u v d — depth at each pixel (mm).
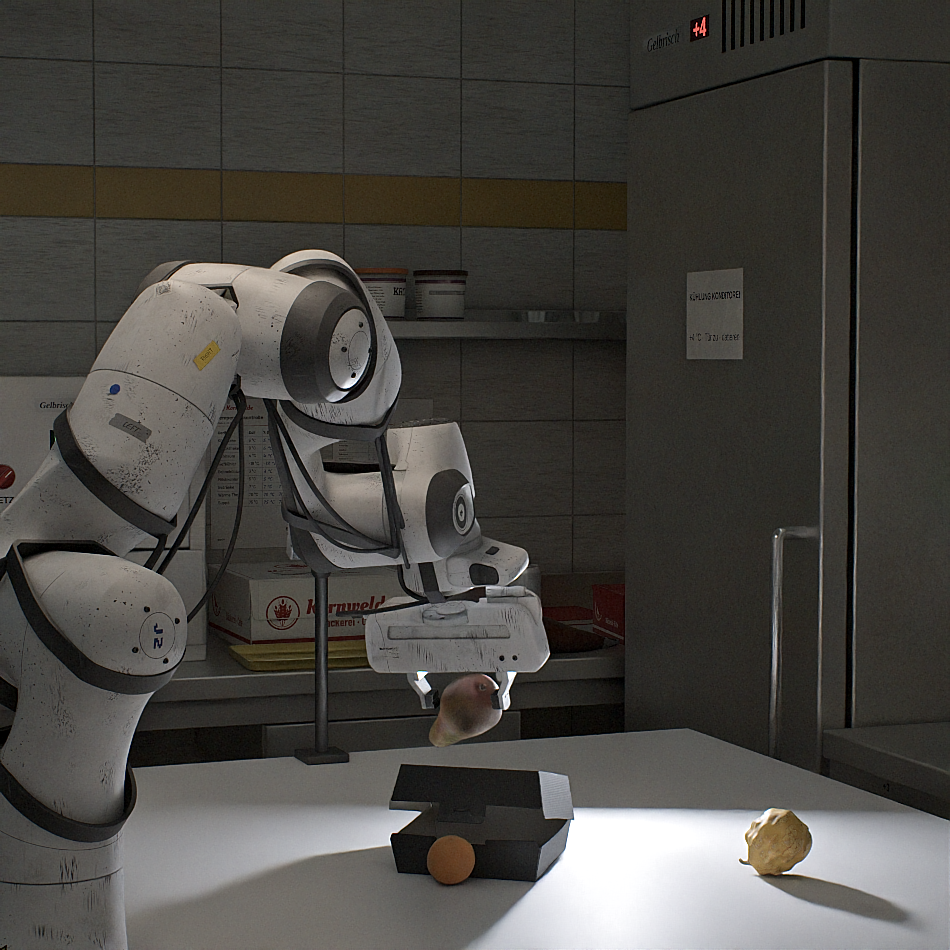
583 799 2598
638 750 2922
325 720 2839
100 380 1651
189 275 1785
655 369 3538
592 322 4158
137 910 2074
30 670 1553
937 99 3039
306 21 4173
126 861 2276
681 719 3464
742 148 3223
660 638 3537
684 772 2767
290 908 2083
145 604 1535
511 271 4345
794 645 3092
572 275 4390
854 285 3019
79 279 4050
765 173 3153
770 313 3146
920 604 3072
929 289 3050
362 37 4213
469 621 2224
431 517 2083
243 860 2281
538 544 4396
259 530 4193
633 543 3636
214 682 3500
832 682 3032
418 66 4255
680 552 3457
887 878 2206
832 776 3002
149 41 4071
